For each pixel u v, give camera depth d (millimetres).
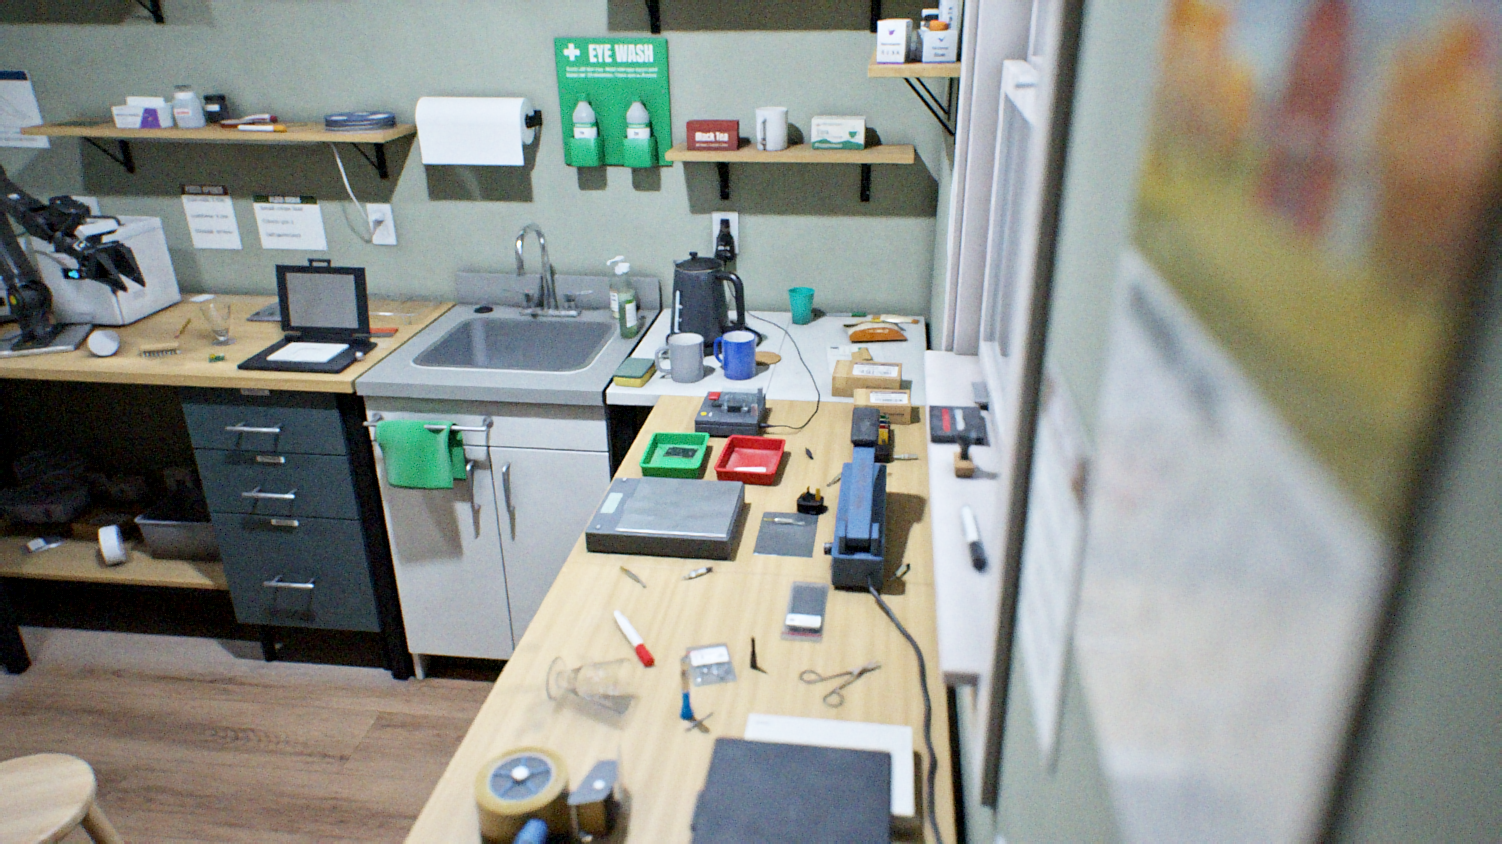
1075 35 662
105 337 2569
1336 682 247
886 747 1217
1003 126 1554
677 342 2410
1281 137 299
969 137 1629
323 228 2974
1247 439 313
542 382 2397
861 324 2670
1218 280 347
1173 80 418
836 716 1313
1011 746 839
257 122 2838
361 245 2981
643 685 1374
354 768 2513
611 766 1154
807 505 1791
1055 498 657
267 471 2588
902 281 2807
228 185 2962
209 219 3010
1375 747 239
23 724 2689
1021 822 770
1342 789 254
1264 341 303
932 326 2639
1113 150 548
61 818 1651
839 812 972
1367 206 243
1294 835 268
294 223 2979
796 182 2737
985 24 1540
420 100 2686
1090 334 585
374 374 2458
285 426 2527
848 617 1512
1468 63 205
